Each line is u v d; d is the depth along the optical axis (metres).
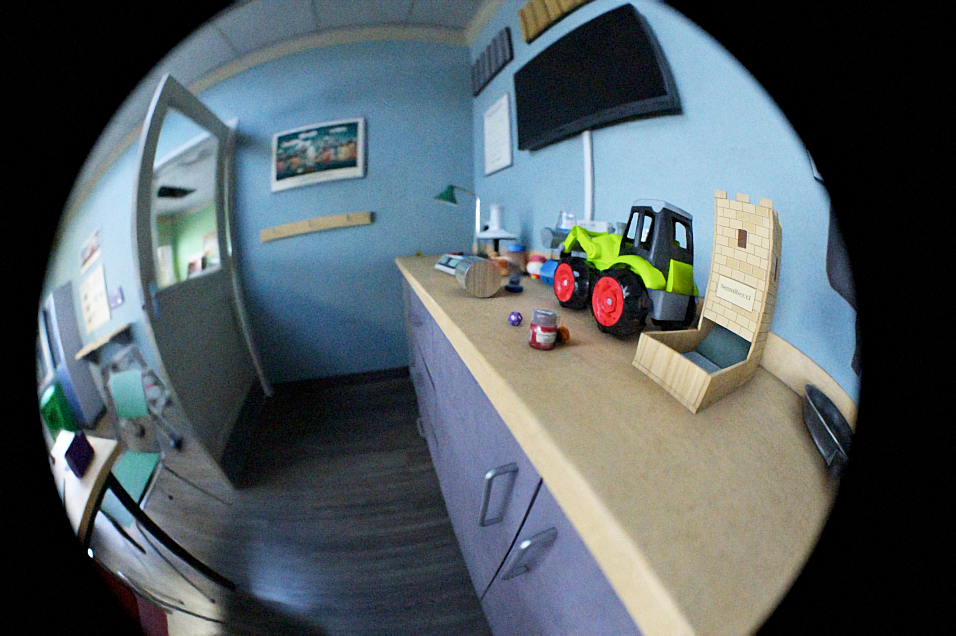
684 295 0.251
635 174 0.434
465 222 1.557
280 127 0.913
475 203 1.496
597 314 0.327
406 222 1.464
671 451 0.127
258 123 0.831
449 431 0.612
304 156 1.068
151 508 0.527
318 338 1.631
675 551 0.066
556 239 0.464
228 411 1.055
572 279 0.382
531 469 0.230
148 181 0.277
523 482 0.248
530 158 0.843
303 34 0.442
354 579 0.650
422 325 0.824
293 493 0.966
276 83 0.700
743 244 0.137
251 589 0.478
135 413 0.456
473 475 0.444
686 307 0.260
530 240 1.010
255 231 1.189
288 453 1.193
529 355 0.266
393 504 0.983
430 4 0.415
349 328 1.666
